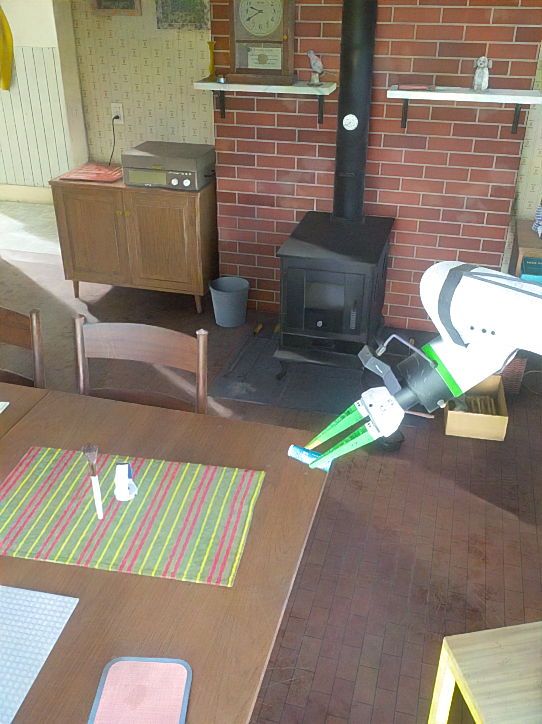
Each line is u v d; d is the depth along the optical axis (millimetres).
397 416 1186
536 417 3064
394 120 3321
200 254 3787
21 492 1445
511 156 3258
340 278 2928
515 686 1126
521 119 3173
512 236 3772
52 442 1605
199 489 1454
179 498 1430
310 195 3604
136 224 3812
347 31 2892
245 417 3061
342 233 3178
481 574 2268
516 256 3461
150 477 1488
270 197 3667
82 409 1726
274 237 3767
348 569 2286
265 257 3837
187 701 1034
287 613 2130
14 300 4139
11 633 1139
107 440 1612
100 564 1271
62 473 1500
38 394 1786
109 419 1688
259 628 1153
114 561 1277
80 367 1807
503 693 1115
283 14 3094
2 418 1691
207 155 3702
